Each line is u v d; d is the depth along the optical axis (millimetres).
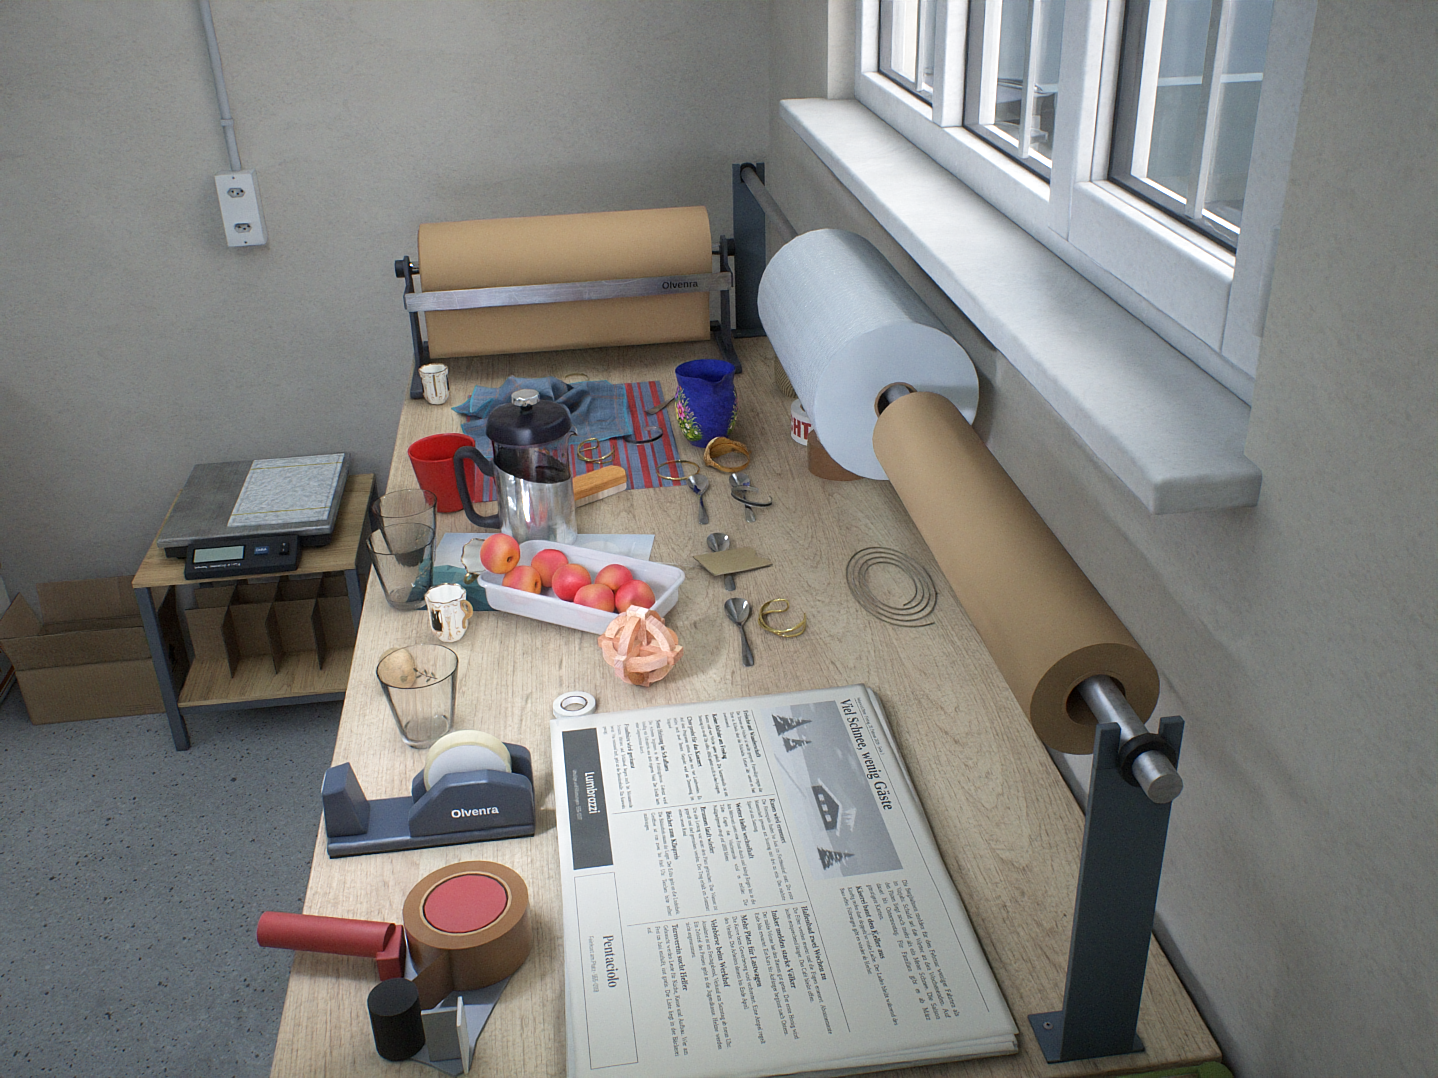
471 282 2317
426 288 2312
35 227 2831
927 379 1512
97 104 2738
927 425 1345
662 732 1437
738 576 1765
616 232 2333
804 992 1112
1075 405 1096
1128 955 1016
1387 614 831
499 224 2332
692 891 1222
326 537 2795
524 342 2380
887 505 1935
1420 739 808
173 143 2791
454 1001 1132
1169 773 885
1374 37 794
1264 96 963
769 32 2827
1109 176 1327
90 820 2707
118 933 2423
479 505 1975
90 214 2833
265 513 2824
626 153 2921
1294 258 900
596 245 2325
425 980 1105
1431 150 752
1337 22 829
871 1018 1086
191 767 2852
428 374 2294
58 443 3048
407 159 2867
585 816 1318
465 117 2843
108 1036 2214
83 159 2782
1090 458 1283
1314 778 932
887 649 1599
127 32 2686
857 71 2272
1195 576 1086
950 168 1798
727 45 2846
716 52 2850
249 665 2977
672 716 1462
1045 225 1471
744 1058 1054
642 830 1298
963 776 1382
